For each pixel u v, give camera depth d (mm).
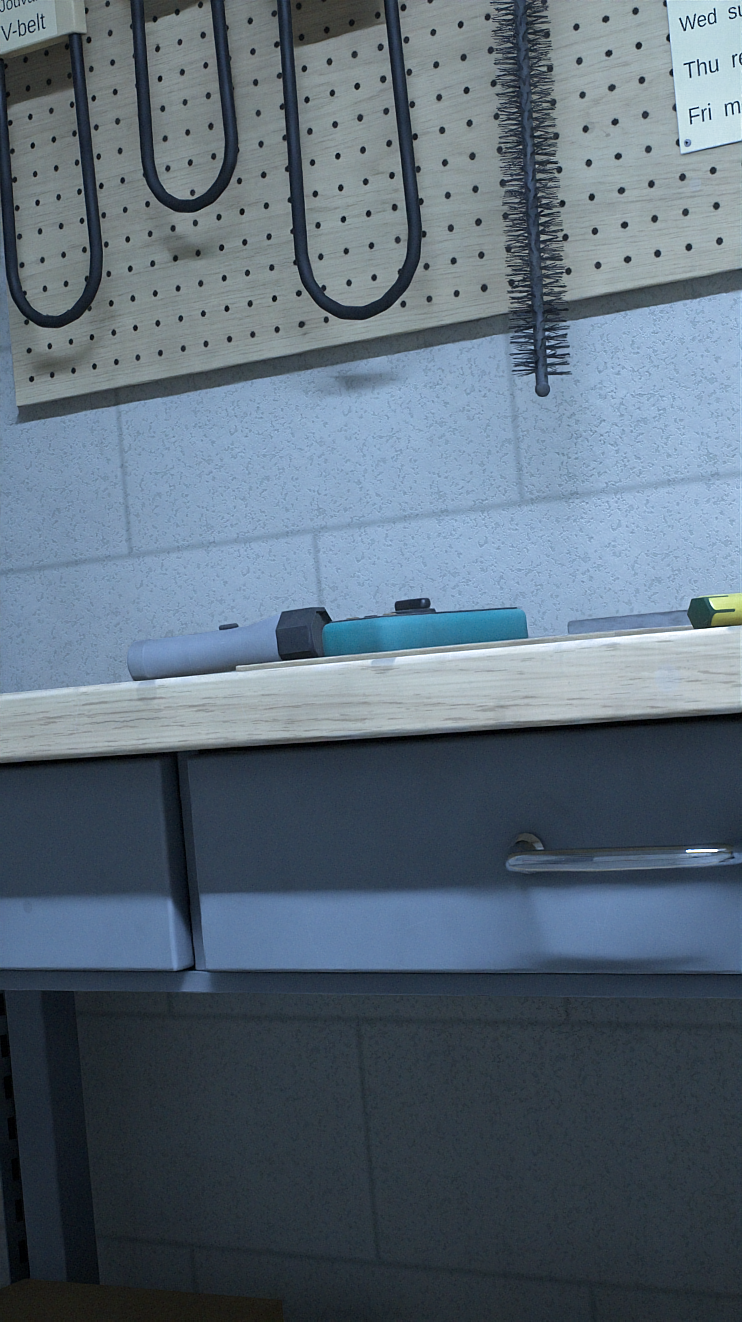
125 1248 2065
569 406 1760
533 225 1658
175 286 1958
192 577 1985
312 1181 1938
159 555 2005
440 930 1165
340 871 1200
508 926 1141
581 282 1729
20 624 2106
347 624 1639
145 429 2008
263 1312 1757
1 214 2073
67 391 2035
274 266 1896
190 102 1940
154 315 1973
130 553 2025
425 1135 1868
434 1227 1867
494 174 1769
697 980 1097
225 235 1924
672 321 1706
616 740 1101
